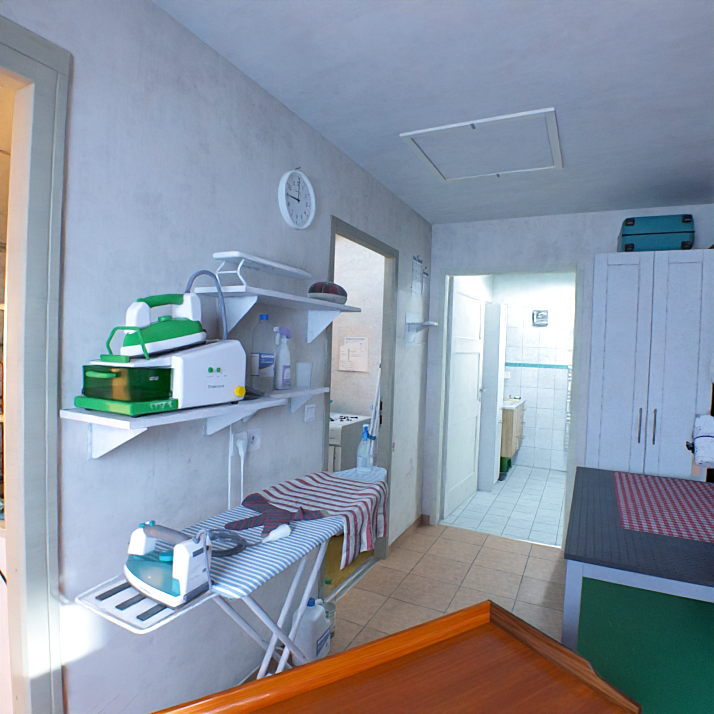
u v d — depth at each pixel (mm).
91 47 1162
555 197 2955
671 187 2657
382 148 2327
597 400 2693
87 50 1153
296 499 1677
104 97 1206
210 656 1657
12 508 1078
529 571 2993
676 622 2009
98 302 1227
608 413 2674
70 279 1154
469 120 1998
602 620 2032
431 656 1124
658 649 1817
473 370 4453
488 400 4697
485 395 4710
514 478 5223
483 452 4723
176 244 1454
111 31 1208
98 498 1247
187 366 1185
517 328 5828
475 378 4523
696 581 1301
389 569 2983
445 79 1692
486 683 1030
